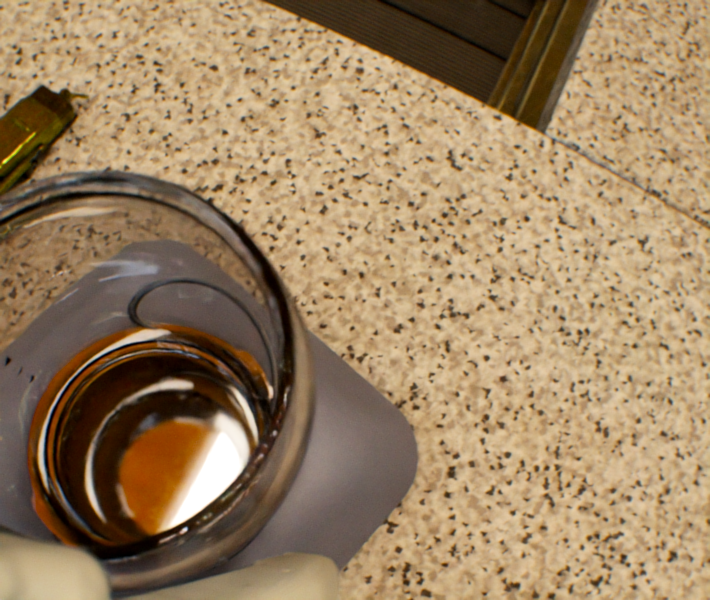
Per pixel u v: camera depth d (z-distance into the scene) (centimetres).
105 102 26.2
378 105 27.2
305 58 27.4
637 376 25.8
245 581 8.6
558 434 25.0
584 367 25.6
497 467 24.5
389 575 23.4
